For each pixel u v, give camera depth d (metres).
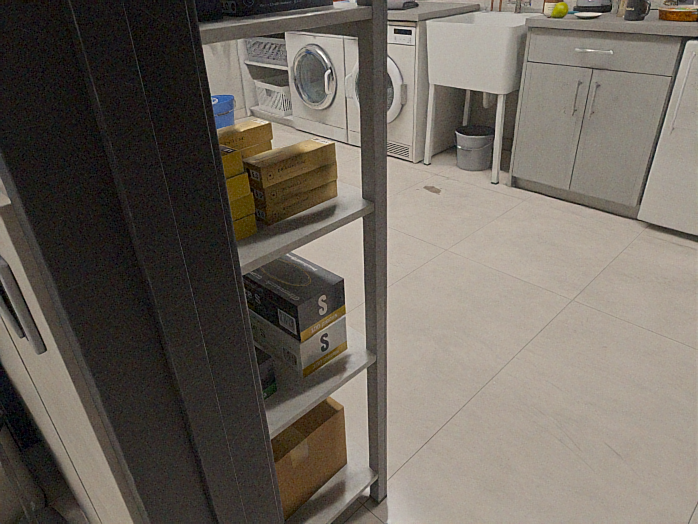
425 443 1.450
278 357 1.035
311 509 1.163
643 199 2.421
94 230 0.318
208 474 0.452
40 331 0.390
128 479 0.426
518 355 1.747
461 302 2.022
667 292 2.024
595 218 2.592
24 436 1.458
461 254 2.339
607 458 1.385
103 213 0.318
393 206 2.810
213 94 4.227
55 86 0.276
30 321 0.388
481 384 1.638
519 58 2.700
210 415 0.429
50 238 0.301
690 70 2.094
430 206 2.791
